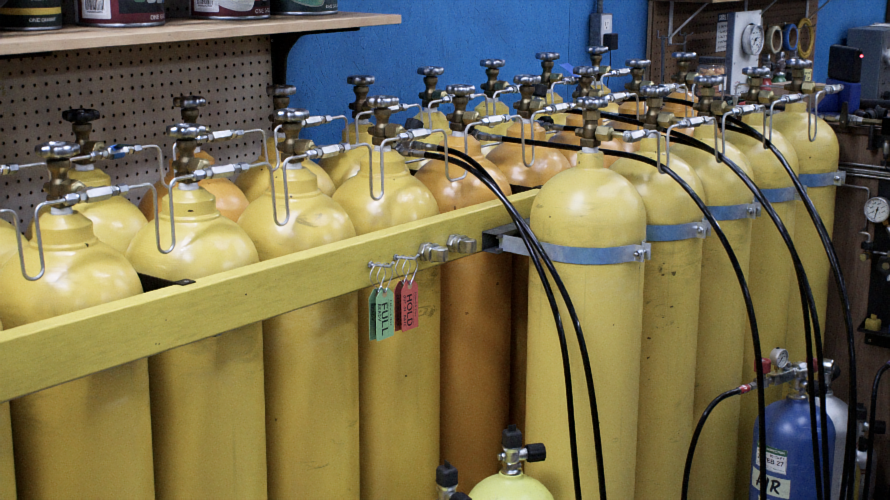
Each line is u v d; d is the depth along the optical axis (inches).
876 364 138.04
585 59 155.81
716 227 100.66
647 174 106.43
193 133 84.19
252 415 87.80
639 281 101.44
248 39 111.81
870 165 133.81
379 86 126.50
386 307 92.49
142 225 93.03
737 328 117.91
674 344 109.15
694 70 176.42
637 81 130.98
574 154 121.63
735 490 128.98
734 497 129.17
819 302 133.51
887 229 133.13
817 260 131.93
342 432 95.67
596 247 98.45
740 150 121.75
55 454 77.27
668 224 106.24
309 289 87.82
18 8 89.15
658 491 112.12
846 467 113.31
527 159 114.21
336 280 89.88
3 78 93.49
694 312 110.11
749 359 125.60
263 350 92.74
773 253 123.36
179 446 85.66
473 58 137.95
